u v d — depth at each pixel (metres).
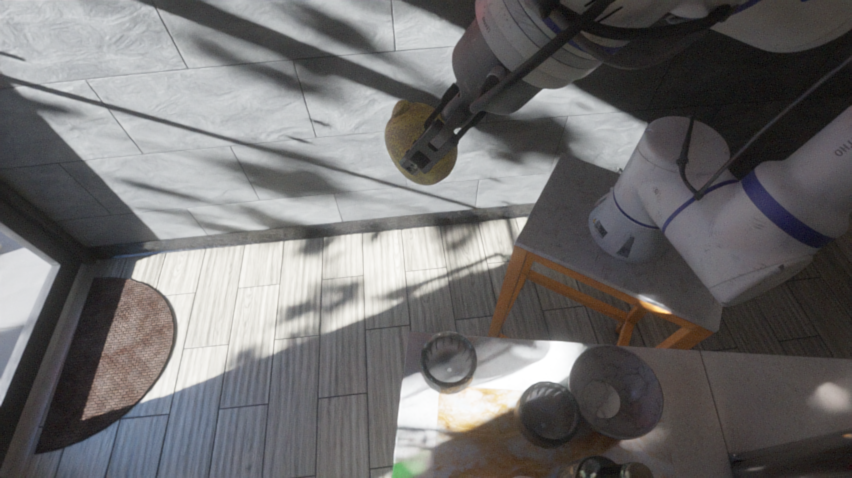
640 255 0.920
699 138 0.769
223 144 1.428
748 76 1.430
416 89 1.334
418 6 1.114
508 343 0.684
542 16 0.217
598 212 0.970
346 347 1.626
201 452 1.417
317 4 1.080
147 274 1.826
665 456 0.583
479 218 1.957
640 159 0.791
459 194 1.801
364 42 1.182
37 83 1.160
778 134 1.701
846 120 0.555
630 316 1.495
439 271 1.814
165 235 1.806
